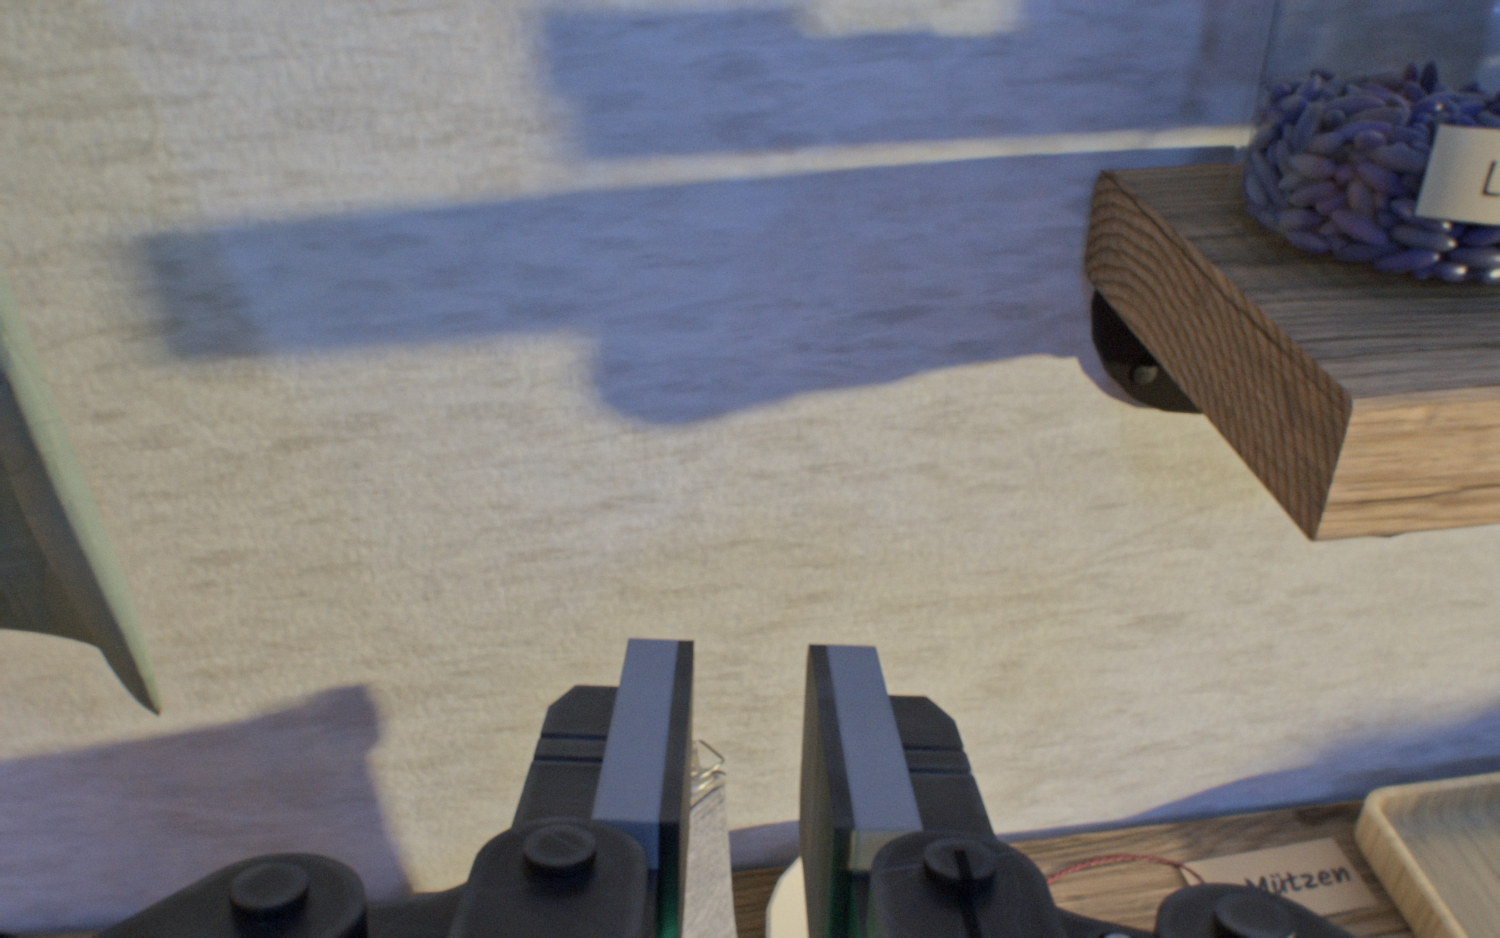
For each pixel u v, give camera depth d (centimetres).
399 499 41.1
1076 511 44.3
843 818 9.4
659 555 43.4
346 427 39.4
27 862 48.5
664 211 36.6
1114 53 35.4
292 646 43.9
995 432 42.1
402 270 36.8
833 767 10.1
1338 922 48.3
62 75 32.7
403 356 38.3
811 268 38.1
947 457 42.5
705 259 37.6
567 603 44.2
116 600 24.9
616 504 42.1
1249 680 50.0
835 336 39.5
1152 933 8.8
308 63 33.3
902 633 46.6
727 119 35.3
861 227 37.6
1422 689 51.5
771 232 37.4
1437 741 53.4
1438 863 49.8
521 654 45.2
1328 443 25.6
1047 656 48.0
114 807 47.3
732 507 42.7
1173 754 51.9
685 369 39.6
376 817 49.0
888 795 9.7
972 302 39.3
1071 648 47.9
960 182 37.1
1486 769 54.9
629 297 38.0
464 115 34.5
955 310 39.4
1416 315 27.5
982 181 37.2
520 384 39.3
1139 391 41.1
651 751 10.3
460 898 8.2
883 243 37.9
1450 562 47.7
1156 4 34.7
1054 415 42.0
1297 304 28.1
